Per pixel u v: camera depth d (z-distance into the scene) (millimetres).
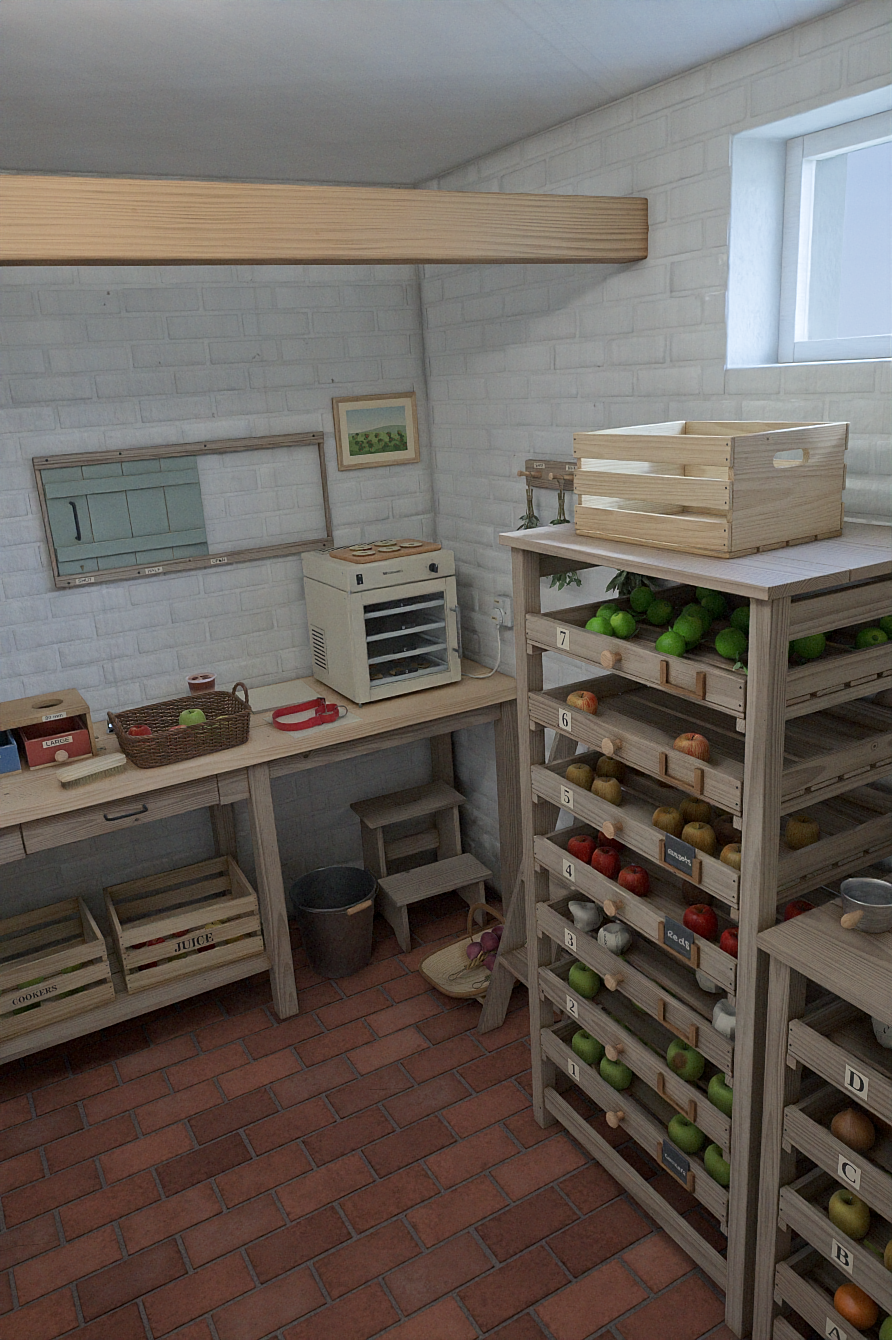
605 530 1860
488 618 3180
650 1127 2009
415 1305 1990
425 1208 2220
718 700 1574
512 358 2772
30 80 1819
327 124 2267
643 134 2169
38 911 2856
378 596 2847
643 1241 2105
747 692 1515
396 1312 1978
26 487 2699
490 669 3206
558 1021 2827
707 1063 2011
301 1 1526
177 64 1783
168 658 3012
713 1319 1921
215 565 3018
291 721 2833
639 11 1665
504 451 2908
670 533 1714
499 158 2639
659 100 2107
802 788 1650
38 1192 2335
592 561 1757
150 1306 2025
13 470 2674
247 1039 2833
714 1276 1918
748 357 2123
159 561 2909
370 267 3047
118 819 2477
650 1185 2243
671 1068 1968
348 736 2761
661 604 2043
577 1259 2068
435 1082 2612
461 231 1988
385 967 3136
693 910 1835
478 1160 2345
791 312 2109
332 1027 2862
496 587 3103
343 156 2602
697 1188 1896
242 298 2872
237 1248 2151
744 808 1573
